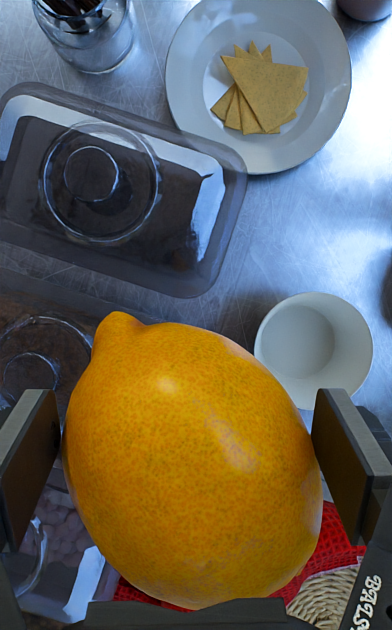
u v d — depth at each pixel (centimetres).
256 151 33.2
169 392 10.9
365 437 10.1
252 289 35.1
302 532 11.3
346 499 10.2
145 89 34.0
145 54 33.8
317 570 35.7
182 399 10.8
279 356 35.1
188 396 10.9
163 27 33.6
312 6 31.8
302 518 11.3
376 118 34.0
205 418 10.7
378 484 9.1
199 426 10.6
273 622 6.3
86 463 11.1
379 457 9.5
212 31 32.5
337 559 35.2
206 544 10.2
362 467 9.3
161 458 10.3
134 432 10.6
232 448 10.5
